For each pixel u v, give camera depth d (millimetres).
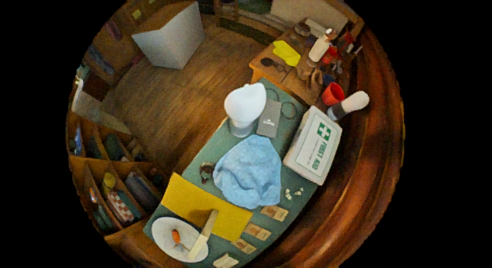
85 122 522
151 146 1379
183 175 411
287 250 303
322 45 486
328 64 627
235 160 398
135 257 231
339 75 611
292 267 194
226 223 373
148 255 264
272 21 1259
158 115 1462
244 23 1475
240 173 371
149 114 1467
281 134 440
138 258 227
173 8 952
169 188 397
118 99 1541
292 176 408
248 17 1374
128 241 264
